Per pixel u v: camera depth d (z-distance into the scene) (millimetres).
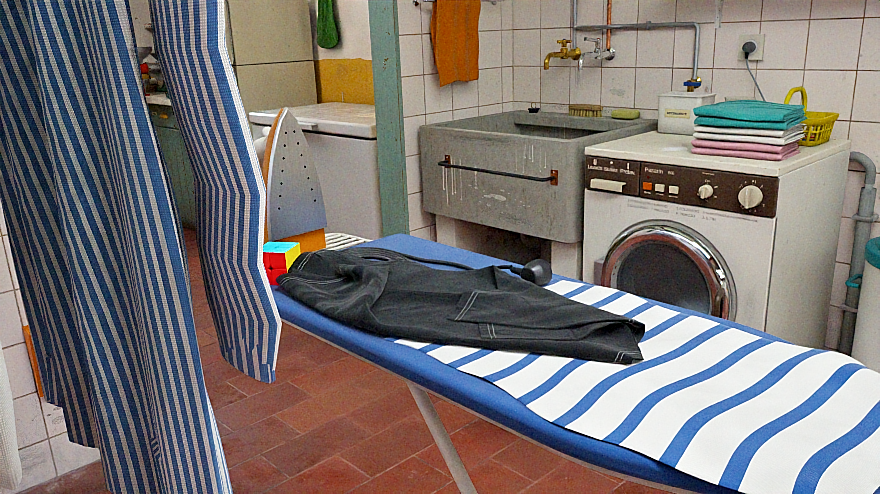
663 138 2315
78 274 457
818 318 2257
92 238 444
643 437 613
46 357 634
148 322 420
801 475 551
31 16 389
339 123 3075
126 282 457
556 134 2991
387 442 2211
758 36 2343
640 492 1929
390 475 2047
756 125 1890
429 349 798
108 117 397
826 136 2103
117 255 451
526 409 668
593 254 2299
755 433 614
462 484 1019
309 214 1205
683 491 589
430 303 918
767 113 1886
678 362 746
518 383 715
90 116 411
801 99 2307
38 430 2041
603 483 1973
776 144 1876
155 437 500
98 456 2177
